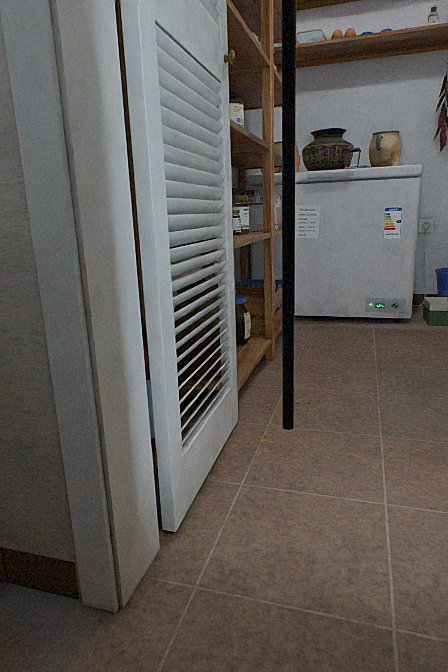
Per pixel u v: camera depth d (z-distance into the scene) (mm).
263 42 1739
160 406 881
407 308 2552
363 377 1813
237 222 1724
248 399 1642
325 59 2873
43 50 559
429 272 3033
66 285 636
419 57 2746
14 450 763
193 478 1049
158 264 814
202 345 1505
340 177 2475
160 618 763
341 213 2524
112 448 724
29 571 824
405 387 1697
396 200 2428
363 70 2847
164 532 969
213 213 1127
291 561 876
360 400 1597
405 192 2406
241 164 2331
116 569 765
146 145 758
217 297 1518
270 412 1529
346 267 2590
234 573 852
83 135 616
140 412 813
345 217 2523
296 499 1063
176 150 883
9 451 767
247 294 2383
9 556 830
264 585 822
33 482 769
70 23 580
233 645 710
